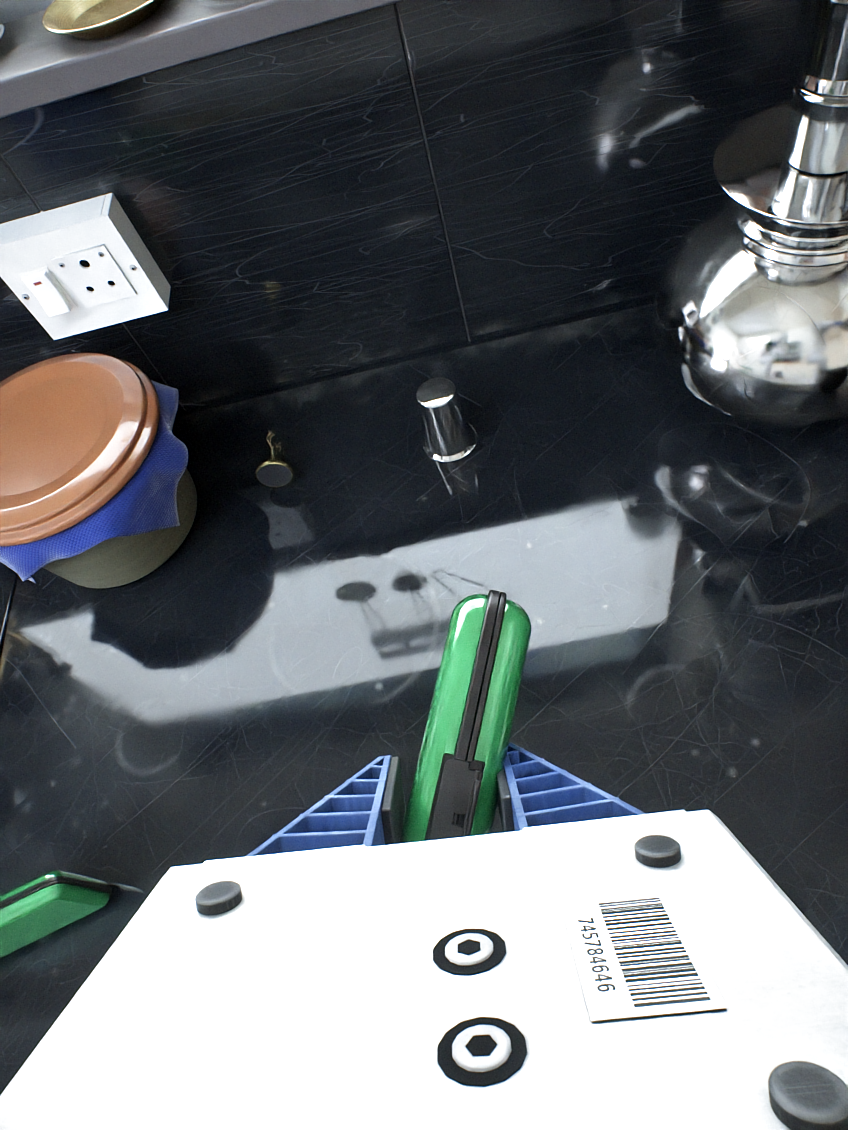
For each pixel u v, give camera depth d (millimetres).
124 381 596
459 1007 72
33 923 480
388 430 700
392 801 157
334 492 674
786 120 496
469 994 74
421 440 686
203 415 762
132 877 525
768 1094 58
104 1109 64
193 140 542
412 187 594
